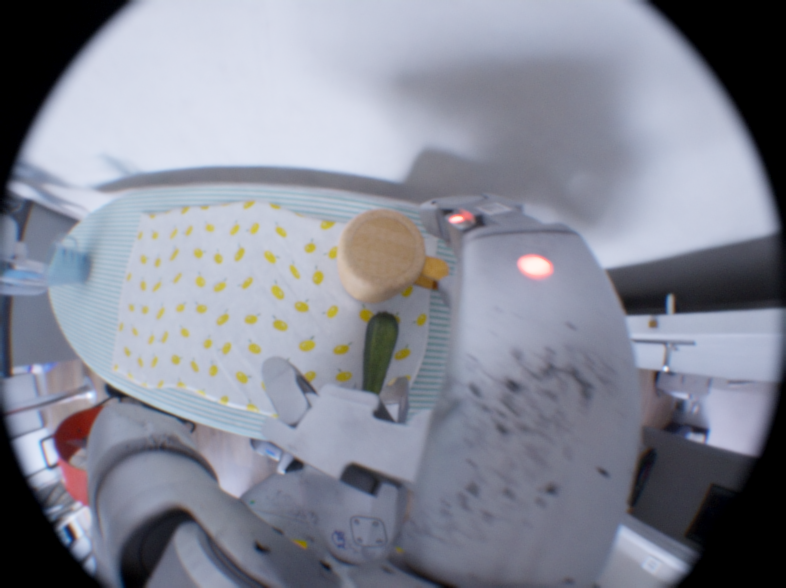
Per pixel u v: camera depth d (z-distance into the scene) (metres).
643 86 0.058
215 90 0.130
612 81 0.073
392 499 0.116
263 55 0.106
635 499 0.956
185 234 0.246
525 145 0.189
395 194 0.351
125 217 0.220
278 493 0.231
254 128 0.200
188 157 0.230
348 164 0.281
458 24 0.080
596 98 0.096
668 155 0.097
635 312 0.780
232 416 0.247
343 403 0.062
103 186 0.226
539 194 0.267
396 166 0.277
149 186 0.282
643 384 1.691
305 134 0.220
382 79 0.143
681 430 1.568
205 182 0.308
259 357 0.260
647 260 0.321
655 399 1.799
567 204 0.266
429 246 0.306
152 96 0.103
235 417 0.248
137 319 0.223
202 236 0.252
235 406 0.249
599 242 0.337
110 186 0.236
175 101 0.124
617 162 0.150
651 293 0.503
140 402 0.869
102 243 0.207
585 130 0.135
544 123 0.150
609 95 0.086
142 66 0.062
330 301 0.280
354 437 0.052
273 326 0.266
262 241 0.268
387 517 0.111
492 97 0.142
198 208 0.251
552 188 0.244
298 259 0.274
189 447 0.067
